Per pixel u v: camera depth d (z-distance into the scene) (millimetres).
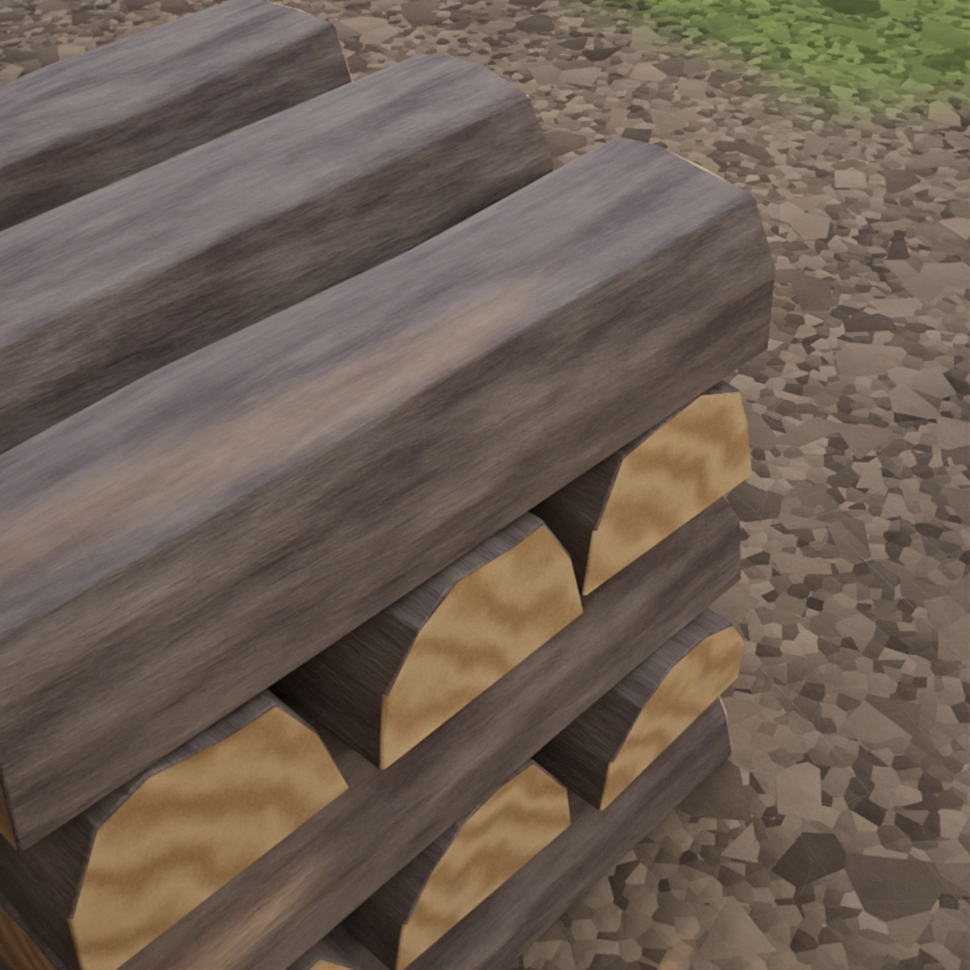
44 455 405
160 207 504
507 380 450
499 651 492
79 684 372
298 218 516
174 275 487
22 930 437
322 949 515
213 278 496
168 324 486
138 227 496
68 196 562
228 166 525
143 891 416
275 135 546
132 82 590
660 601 582
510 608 486
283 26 629
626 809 655
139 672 382
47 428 461
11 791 367
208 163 531
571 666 552
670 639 599
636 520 530
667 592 584
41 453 406
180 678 392
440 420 435
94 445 405
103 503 389
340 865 492
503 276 468
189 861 425
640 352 484
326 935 538
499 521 464
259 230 506
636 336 482
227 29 626
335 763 458
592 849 647
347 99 567
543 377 458
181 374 432
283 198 516
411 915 538
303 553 408
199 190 511
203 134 597
